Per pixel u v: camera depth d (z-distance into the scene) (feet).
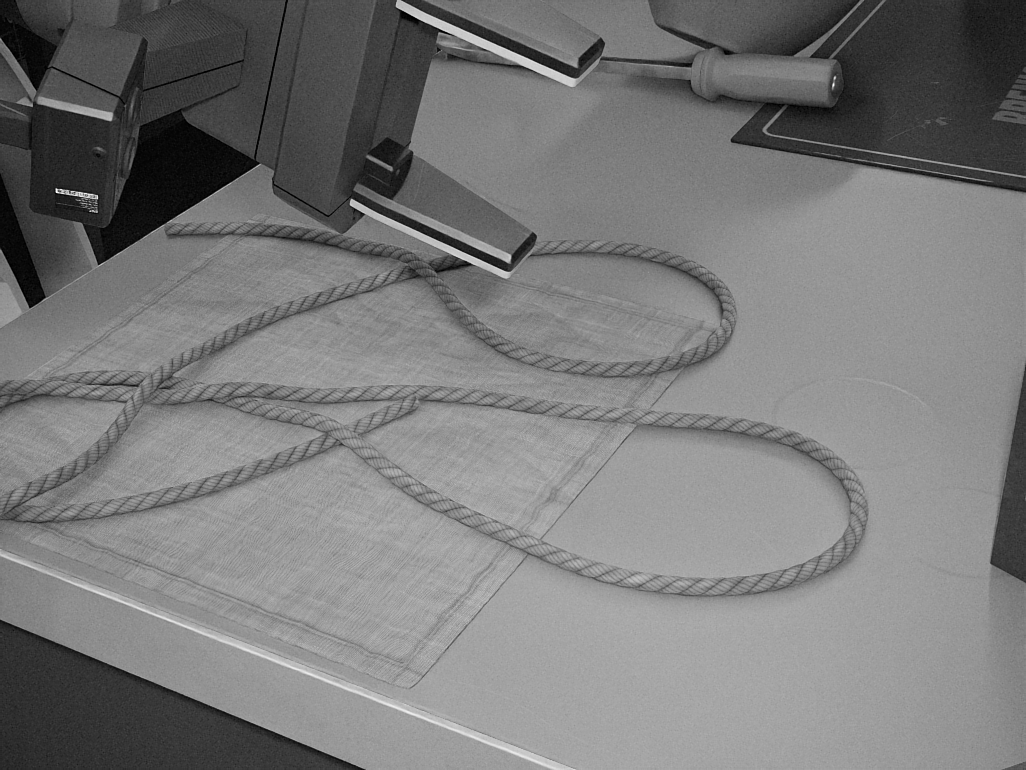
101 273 2.680
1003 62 3.372
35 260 3.953
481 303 2.532
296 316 2.516
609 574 1.900
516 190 2.914
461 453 2.162
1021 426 1.791
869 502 2.039
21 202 3.863
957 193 2.837
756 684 1.753
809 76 3.093
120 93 1.363
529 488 2.087
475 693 1.756
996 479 2.074
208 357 2.414
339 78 1.528
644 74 3.310
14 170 3.814
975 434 2.166
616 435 2.188
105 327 2.509
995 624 1.826
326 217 1.647
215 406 2.292
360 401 2.287
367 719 1.787
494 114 3.242
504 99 3.313
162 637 1.919
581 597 1.894
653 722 1.707
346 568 1.953
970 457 2.119
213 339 2.411
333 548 1.990
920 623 1.832
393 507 2.060
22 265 3.920
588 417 2.208
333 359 2.394
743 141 3.057
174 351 2.435
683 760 1.657
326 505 2.070
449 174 2.988
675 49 3.541
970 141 3.013
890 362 2.339
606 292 2.559
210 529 2.033
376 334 2.456
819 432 2.184
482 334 2.408
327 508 2.064
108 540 2.021
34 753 2.418
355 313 2.517
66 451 2.203
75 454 2.196
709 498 2.059
